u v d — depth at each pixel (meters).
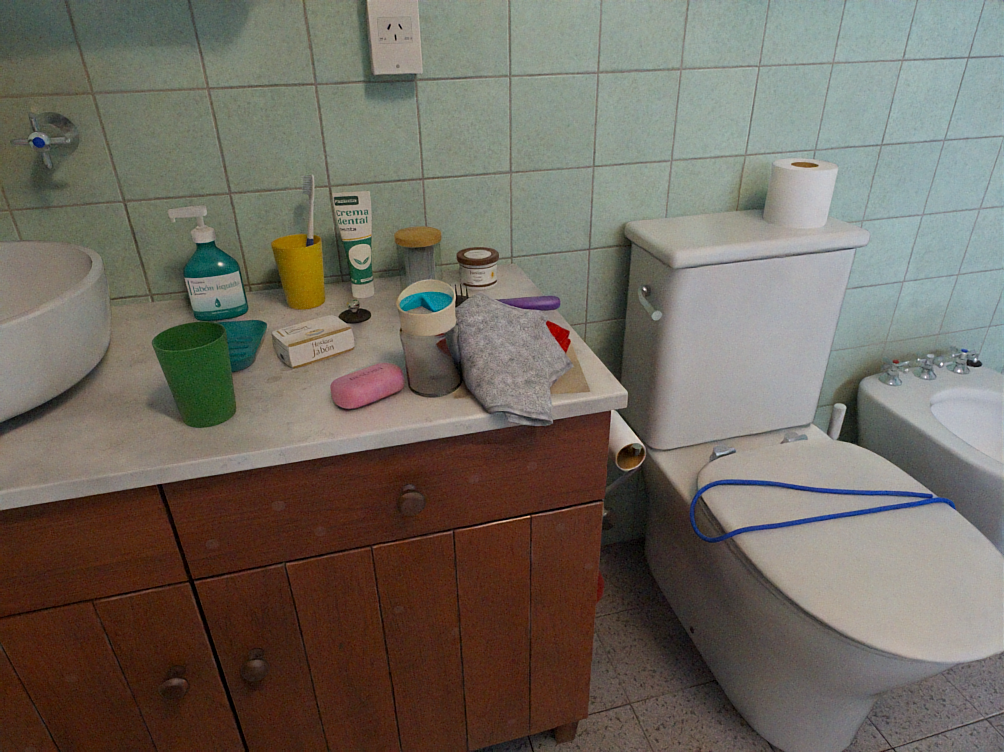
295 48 0.954
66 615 0.744
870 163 1.300
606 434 0.830
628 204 1.204
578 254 1.224
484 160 1.099
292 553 0.787
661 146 1.170
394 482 0.778
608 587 1.483
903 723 1.193
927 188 1.364
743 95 1.166
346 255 1.035
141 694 0.825
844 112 1.234
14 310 0.923
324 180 1.047
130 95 0.928
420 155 1.068
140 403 0.783
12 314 0.921
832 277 1.159
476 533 0.849
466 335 0.794
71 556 0.711
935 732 1.178
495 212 1.145
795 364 1.230
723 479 1.104
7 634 0.735
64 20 0.871
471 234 1.152
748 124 1.194
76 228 0.986
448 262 1.164
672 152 1.180
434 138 1.062
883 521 1.004
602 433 0.827
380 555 0.823
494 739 1.060
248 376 0.837
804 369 1.242
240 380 0.828
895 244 1.409
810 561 0.936
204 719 0.873
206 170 0.997
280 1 0.924
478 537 0.853
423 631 0.905
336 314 1.005
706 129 1.177
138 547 0.728
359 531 0.798
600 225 1.209
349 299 1.056
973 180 1.386
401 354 0.884
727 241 1.089
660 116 1.144
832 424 1.432
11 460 0.686
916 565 0.925
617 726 1.196
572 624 0.981
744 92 1.164
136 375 0.844
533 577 0.913
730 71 1.140
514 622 0.945
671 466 1.215
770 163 1.242
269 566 0.789
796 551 0.954
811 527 0.995
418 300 0.744
